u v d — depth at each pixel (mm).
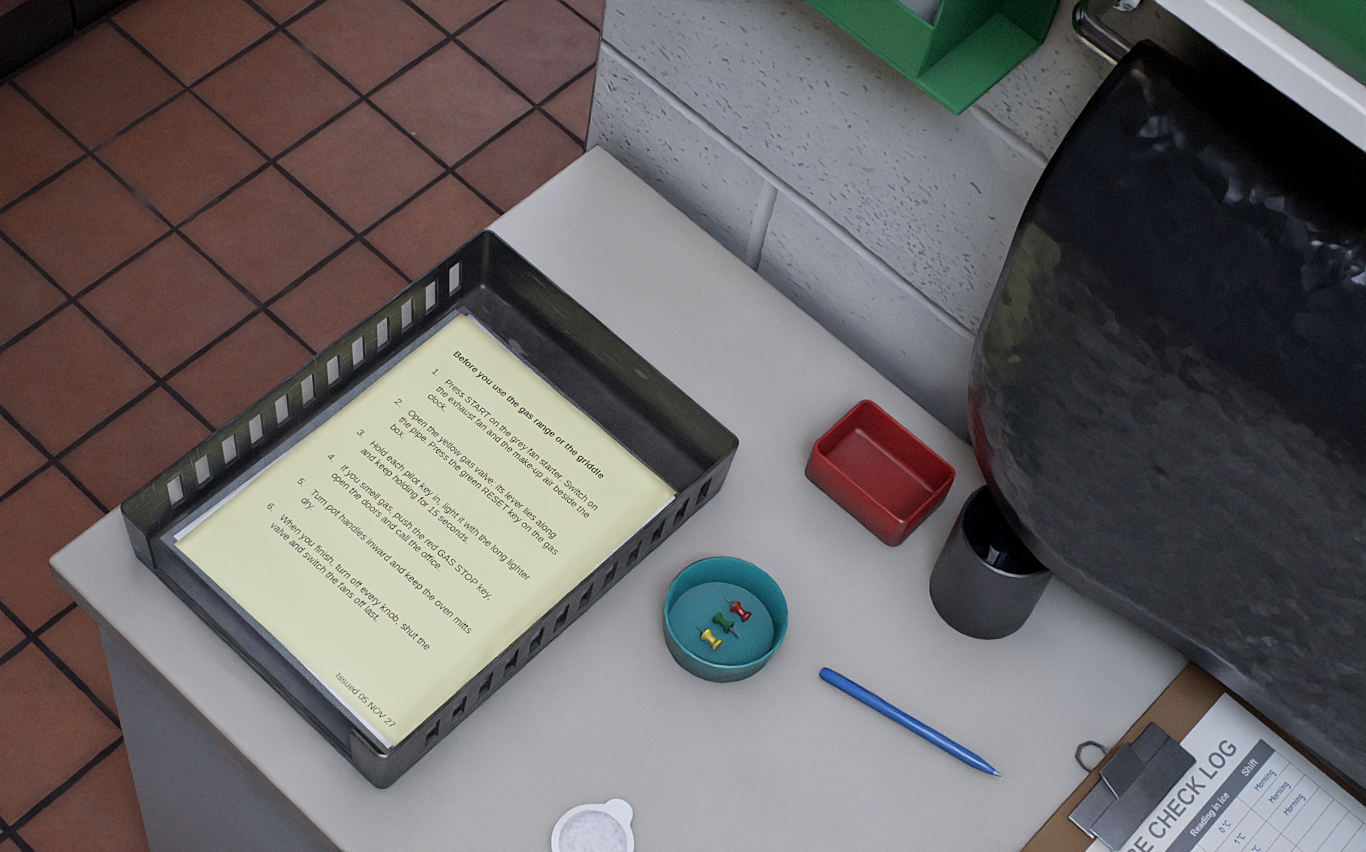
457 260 1598
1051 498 1386
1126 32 1285
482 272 1640
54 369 2610
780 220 1654
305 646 1471
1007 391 1366
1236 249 1197
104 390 2603
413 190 2816
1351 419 1192
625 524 1552
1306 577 1296
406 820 1425
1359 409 1186
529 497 1552
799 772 1478
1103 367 1289
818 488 1598
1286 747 1530
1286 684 1366
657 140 1705
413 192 2814
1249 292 1199
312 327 2687
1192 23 912
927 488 1606
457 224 2796
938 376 1634
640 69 1662
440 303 1620
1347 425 1195
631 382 1588
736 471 1597
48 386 2597
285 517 1521
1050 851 1467
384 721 1450
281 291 2709
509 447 1573
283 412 1575
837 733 1497
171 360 2637
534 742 1465
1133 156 1216
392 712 1454
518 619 1502
